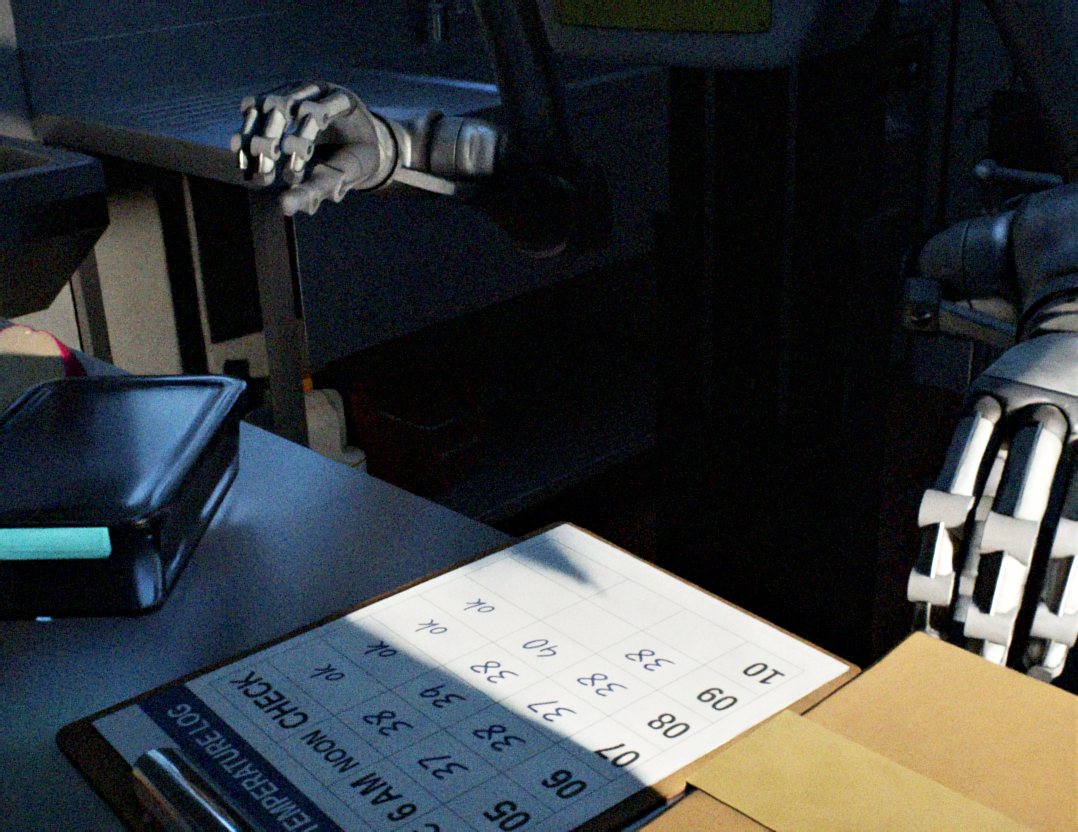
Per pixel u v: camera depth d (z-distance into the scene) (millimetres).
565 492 2937
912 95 3089
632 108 2404
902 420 3210
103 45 2370
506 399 2902
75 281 2416
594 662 683
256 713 655
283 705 660
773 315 1438
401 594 753
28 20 2280
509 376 3025
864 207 1396
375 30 2769
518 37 1375
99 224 2072
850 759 404
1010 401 539
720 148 1416
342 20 2707
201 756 626
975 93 3666
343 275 2042
